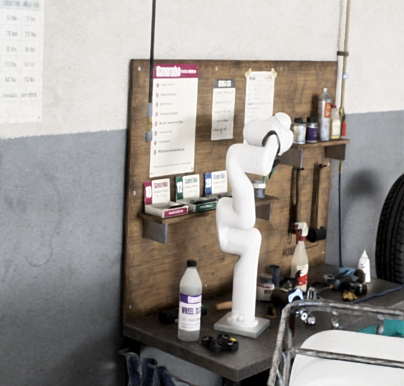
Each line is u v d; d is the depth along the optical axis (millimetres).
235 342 3486
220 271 4104
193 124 3837
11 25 3090
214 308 3927
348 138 4878
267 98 4218
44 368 3395
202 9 3840
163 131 3698
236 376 3288
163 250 3787
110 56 3464
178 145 3779
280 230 4433
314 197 4633
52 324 3400
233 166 3495
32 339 3333
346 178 4912
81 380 3552
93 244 3514
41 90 3224
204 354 3398
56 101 3285
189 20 3785
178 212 3647
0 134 3112
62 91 3301
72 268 3444
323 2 4537
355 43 4817
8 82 3109
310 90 4488
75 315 3485
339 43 4696
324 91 4475
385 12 5020
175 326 3670
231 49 4021
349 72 4806
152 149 3661
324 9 4551
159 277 3788
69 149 3361
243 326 3654
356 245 5083
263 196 4117
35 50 3182
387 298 4261
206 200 3759
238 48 4058
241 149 3500
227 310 3914
